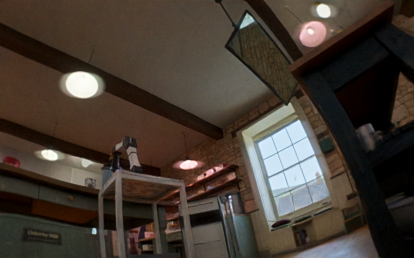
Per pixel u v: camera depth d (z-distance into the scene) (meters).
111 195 1.356
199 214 2.189
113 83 3.014
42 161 4.578
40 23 1.962
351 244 1.272
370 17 0.629
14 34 1.888
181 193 1.300
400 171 1.108
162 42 2.784
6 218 1.989
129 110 3.851
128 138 1.592
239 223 3.304
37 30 2.022
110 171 1.568
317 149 3.175
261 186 3.876
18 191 0.935
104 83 2.916
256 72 2.371
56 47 2.350
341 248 1.314
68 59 2.496
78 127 3.948
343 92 1.053
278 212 3.737
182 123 4.107
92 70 2.787
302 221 2.960
